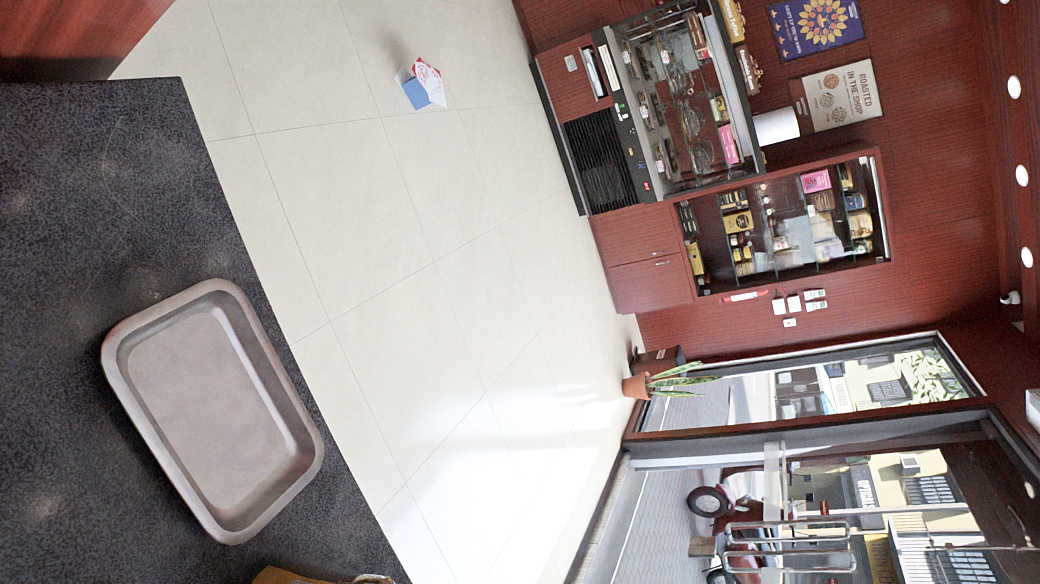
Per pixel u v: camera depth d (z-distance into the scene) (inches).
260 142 56.29
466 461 79.05
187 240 13.24
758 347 157.86
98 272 10.99
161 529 11.07
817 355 145.82
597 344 136.86
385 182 74.76
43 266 9.92
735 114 129.23
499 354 93.42
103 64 12.28
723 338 161.95
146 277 12.05
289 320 56.06
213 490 12.48
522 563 86.75
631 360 158.69
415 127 83.66
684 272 140.23
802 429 115.22
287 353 15.56
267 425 14.38
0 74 10.55
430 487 70.75
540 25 129.74
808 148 131.29
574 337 124.32
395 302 72.11
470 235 92.39
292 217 58.88
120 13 10.40
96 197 11.17
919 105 114.89
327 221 63.65
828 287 141.94
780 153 135.09
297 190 60.16
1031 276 103.01
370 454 62.55
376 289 69.27
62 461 9.57
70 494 9.56
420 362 74.33
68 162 10.66
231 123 53.09
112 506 10.24
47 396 9.57
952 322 128.51
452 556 71.52
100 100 11.48
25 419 9.13
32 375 9.39
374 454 63.12
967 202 117.36
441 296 81.67
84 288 10.64
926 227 124.13
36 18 9.24
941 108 112.82
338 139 67.65
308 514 14.94
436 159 87.37
